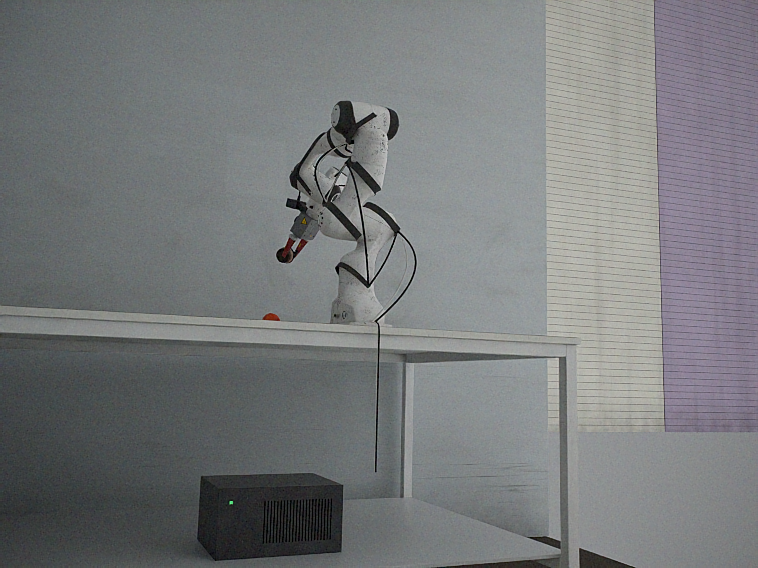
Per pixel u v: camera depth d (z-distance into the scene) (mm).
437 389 3710
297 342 2075
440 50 3946
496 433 3800
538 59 4169
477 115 3982
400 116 3814
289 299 3491
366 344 2154
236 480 2383
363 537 2545
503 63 4081
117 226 3251
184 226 3355
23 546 2302
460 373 3767
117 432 3154
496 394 3827
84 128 3250
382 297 3662
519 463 3828
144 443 3187
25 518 2752
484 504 3729
